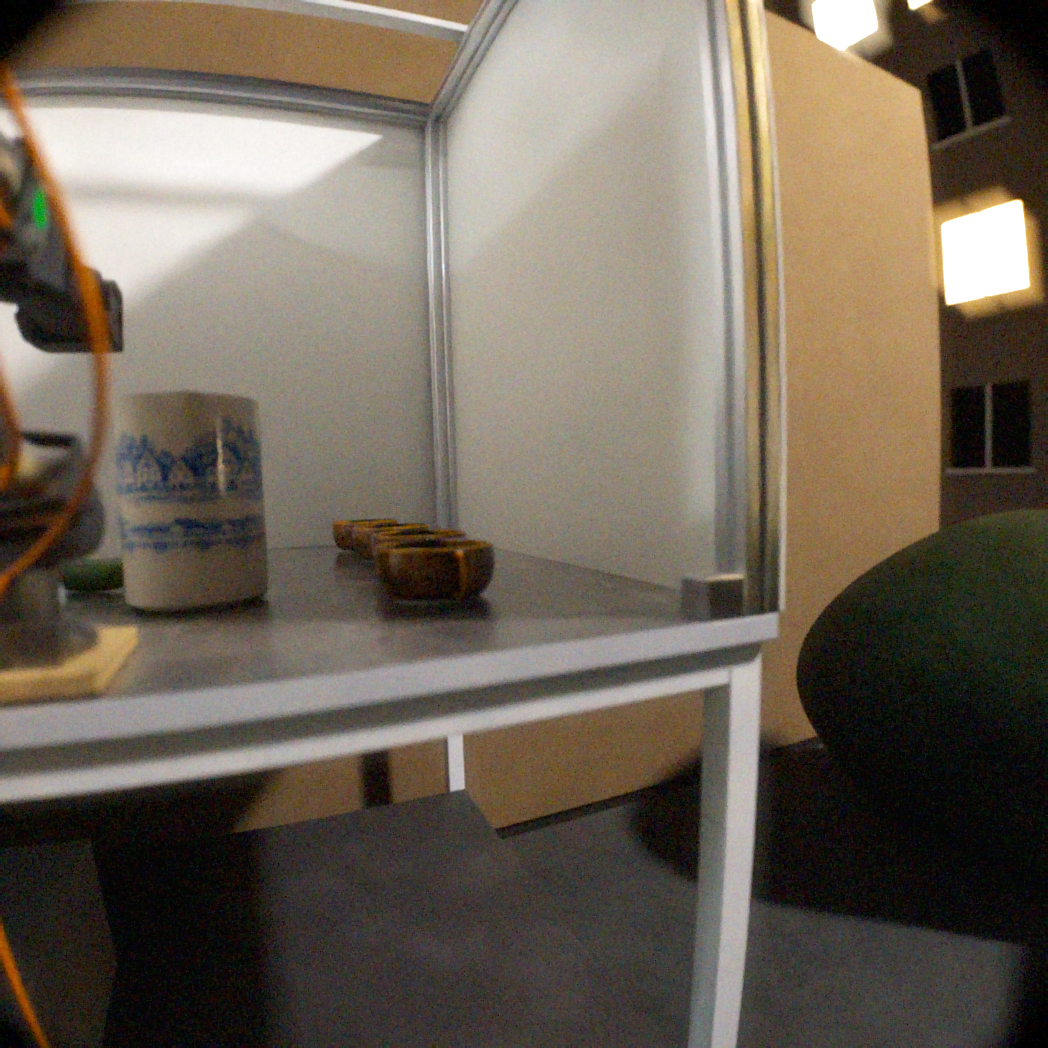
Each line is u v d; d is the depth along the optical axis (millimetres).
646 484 717
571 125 818
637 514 738
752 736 555
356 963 882
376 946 921
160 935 921
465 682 431
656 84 640
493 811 1676
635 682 499
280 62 1305
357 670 402
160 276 1164
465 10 1474
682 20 587
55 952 614
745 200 497
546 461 960
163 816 1325
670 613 550
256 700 377
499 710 453
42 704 331
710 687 563
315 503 1319
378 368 1349
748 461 516
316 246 1277
